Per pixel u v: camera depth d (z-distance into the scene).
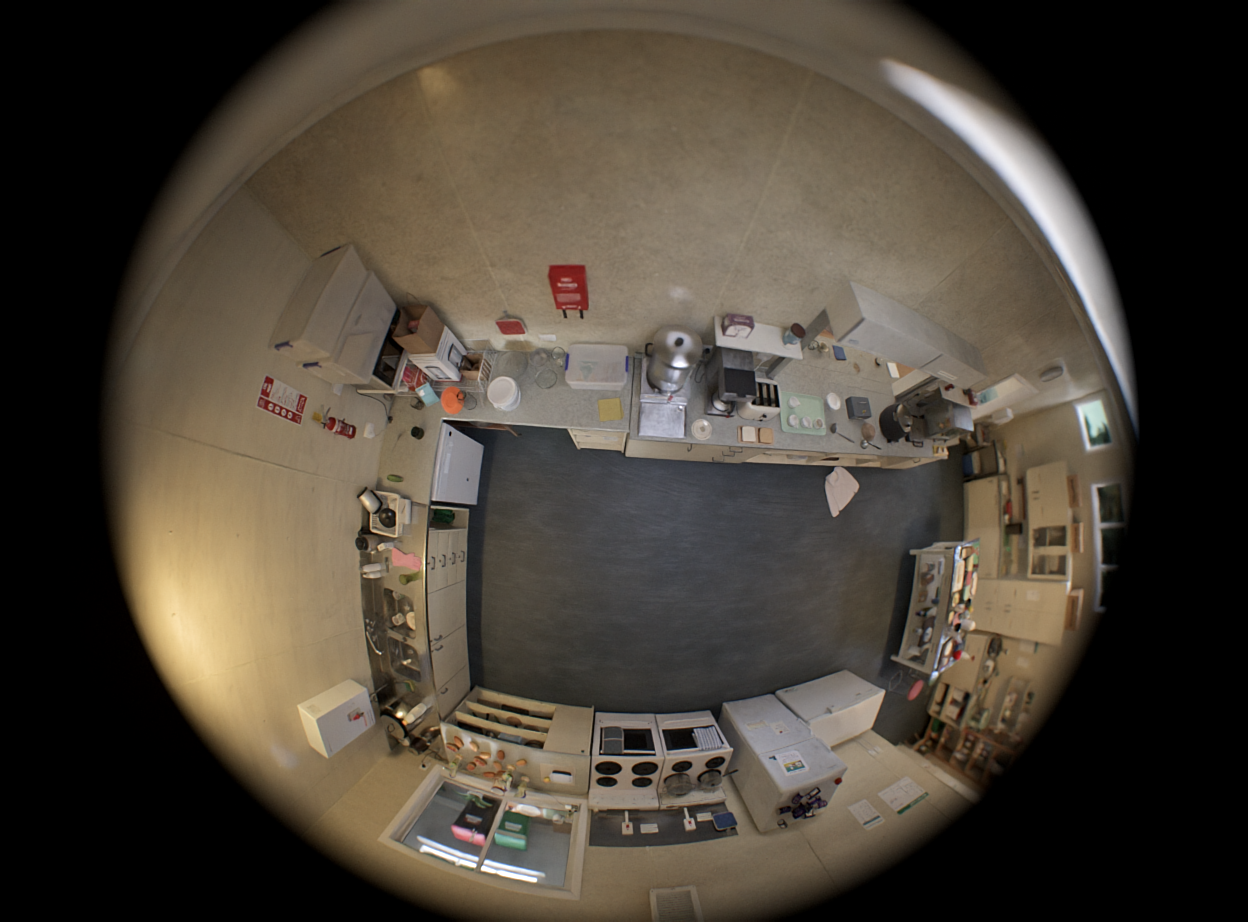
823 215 0.831
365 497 1.719
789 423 2.099
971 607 1.504
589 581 2.671
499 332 2.013
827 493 2.876
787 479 2.935
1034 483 1.348
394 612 1.826
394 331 1.574
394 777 0.820
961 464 2.971
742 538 2.783
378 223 0.915
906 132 0.311
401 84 0.323
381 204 0.813
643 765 1.397
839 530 2.780
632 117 0.605
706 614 2.584
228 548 0.527
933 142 0.278
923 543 2.668
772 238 1.044
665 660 2.450
